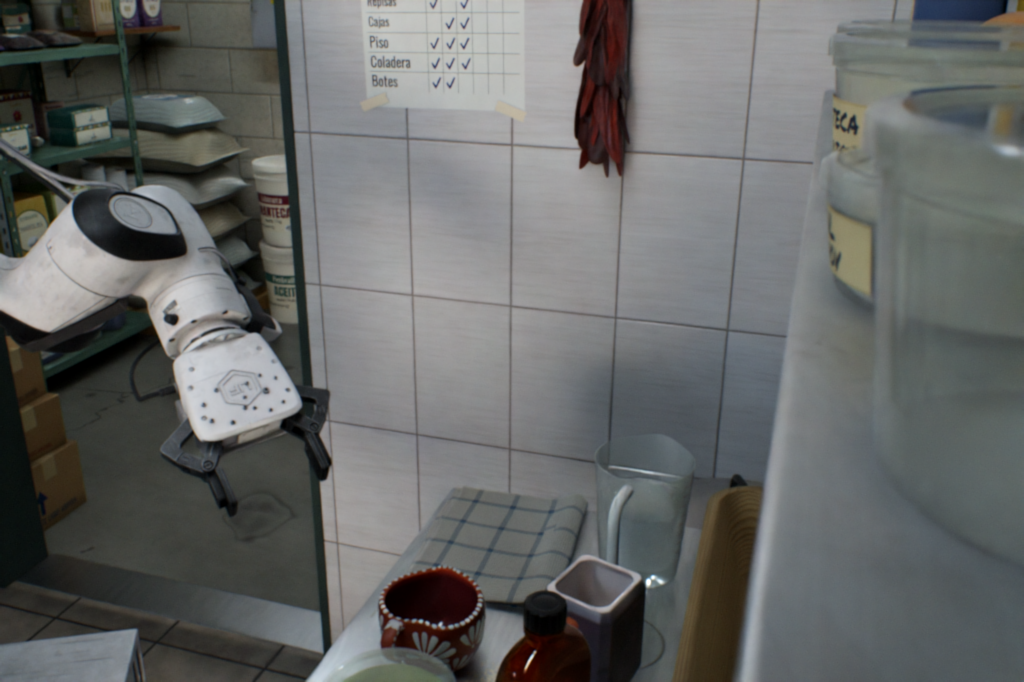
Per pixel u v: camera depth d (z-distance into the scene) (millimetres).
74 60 4138
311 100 1773
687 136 1584
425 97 1701
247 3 4295
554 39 1598
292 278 4352
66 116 3605
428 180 1755
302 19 1727
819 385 256
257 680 2202
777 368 1670
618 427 1805
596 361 1773
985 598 168
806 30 1474
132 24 4129
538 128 1658
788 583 172
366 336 1911
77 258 876
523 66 1628
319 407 944
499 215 1735
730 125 1557
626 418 1794
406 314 1865
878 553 181
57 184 913
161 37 4487
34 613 2427
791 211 1573
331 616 2198
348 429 2003
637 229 1664
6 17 3584
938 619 163
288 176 1838
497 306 1799
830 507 197
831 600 168
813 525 190
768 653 154
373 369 1933
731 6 1496
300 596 2500
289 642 2323
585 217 1686
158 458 3207
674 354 1721
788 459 216
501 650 972
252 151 4542
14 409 2482
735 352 1684
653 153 1612
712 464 1771
